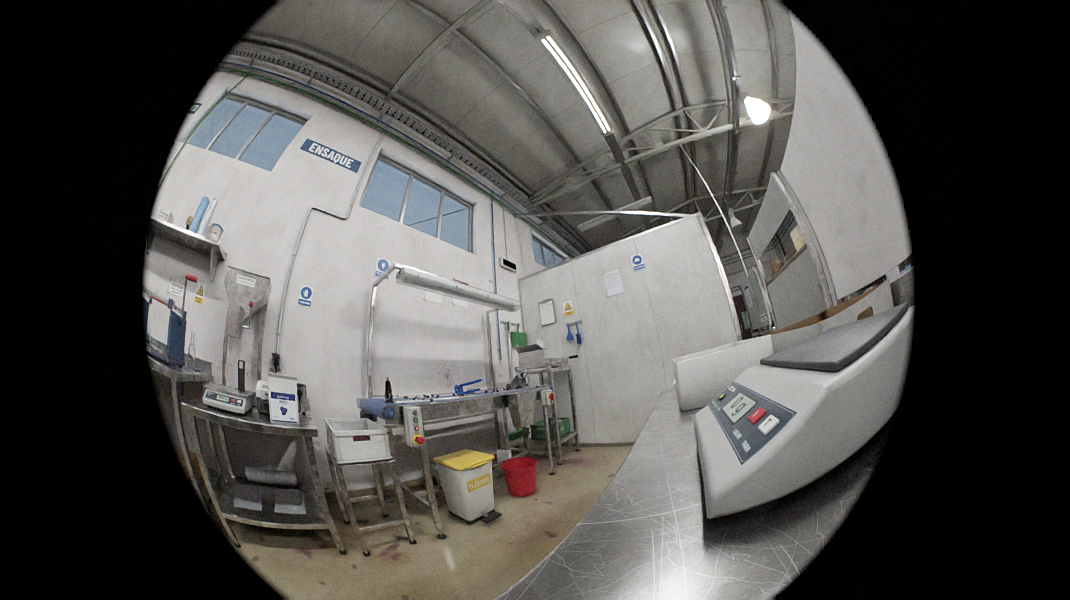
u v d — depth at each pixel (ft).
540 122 10.760
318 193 4.550
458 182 9.942
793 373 0.312
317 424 3.414
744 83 5.850
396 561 1.674
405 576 1.375
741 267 22.322
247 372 2.284
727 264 23.630
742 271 22.181
